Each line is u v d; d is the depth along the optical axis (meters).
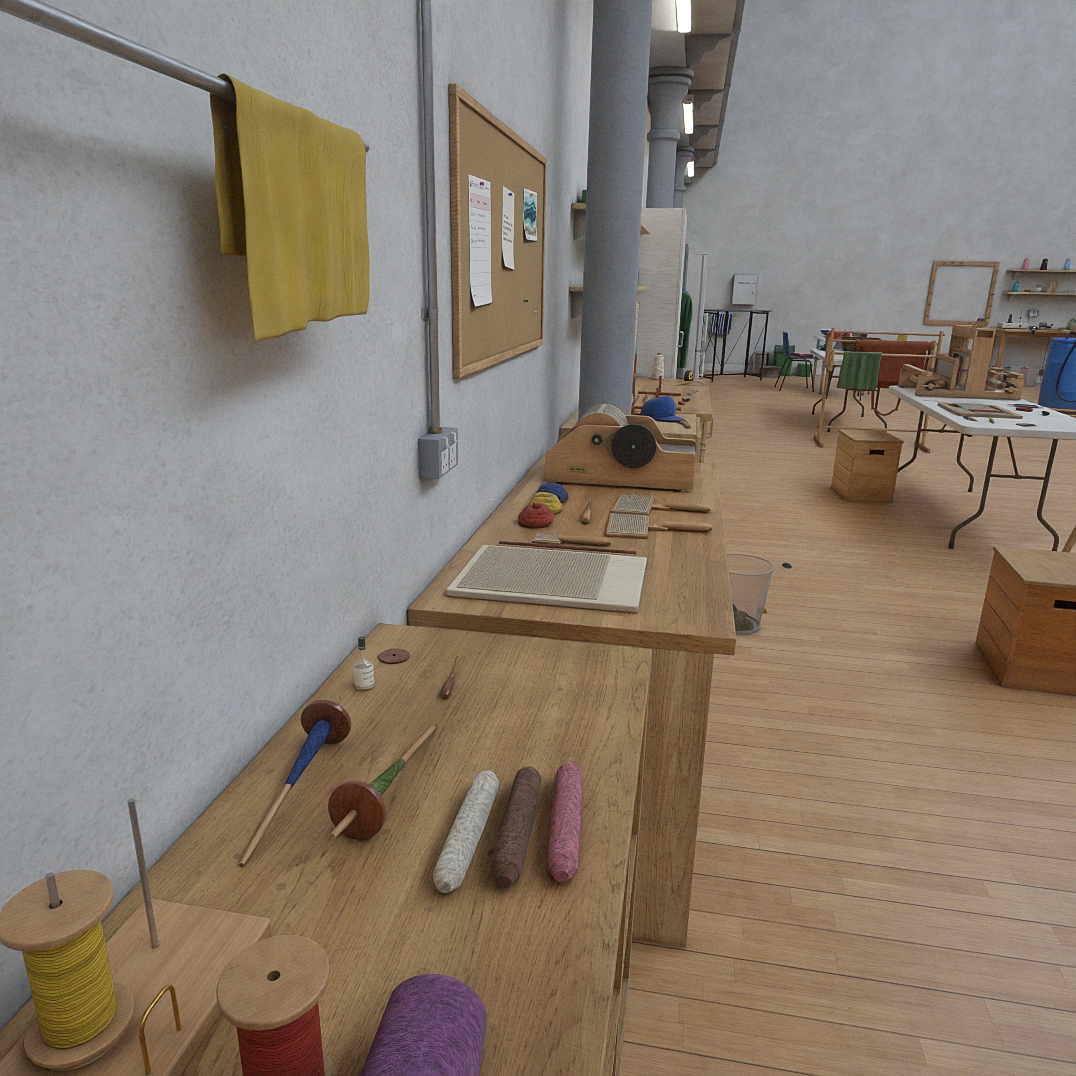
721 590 1.814
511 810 0.939
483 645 1.436
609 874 0.888
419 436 1.684
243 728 1.064
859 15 11.711
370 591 1.476
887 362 7.457
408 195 1.516
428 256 1.619
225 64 0.915
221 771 1.019
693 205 12.890
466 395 2.019
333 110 1.186
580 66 3.386
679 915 1.795
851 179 12.372
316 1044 0.604
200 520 0.933
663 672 1.619
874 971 1.766
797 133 12.315
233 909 0.829
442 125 1.680
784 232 12.769
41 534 0.701
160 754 0.892
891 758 2.564
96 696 0.784
